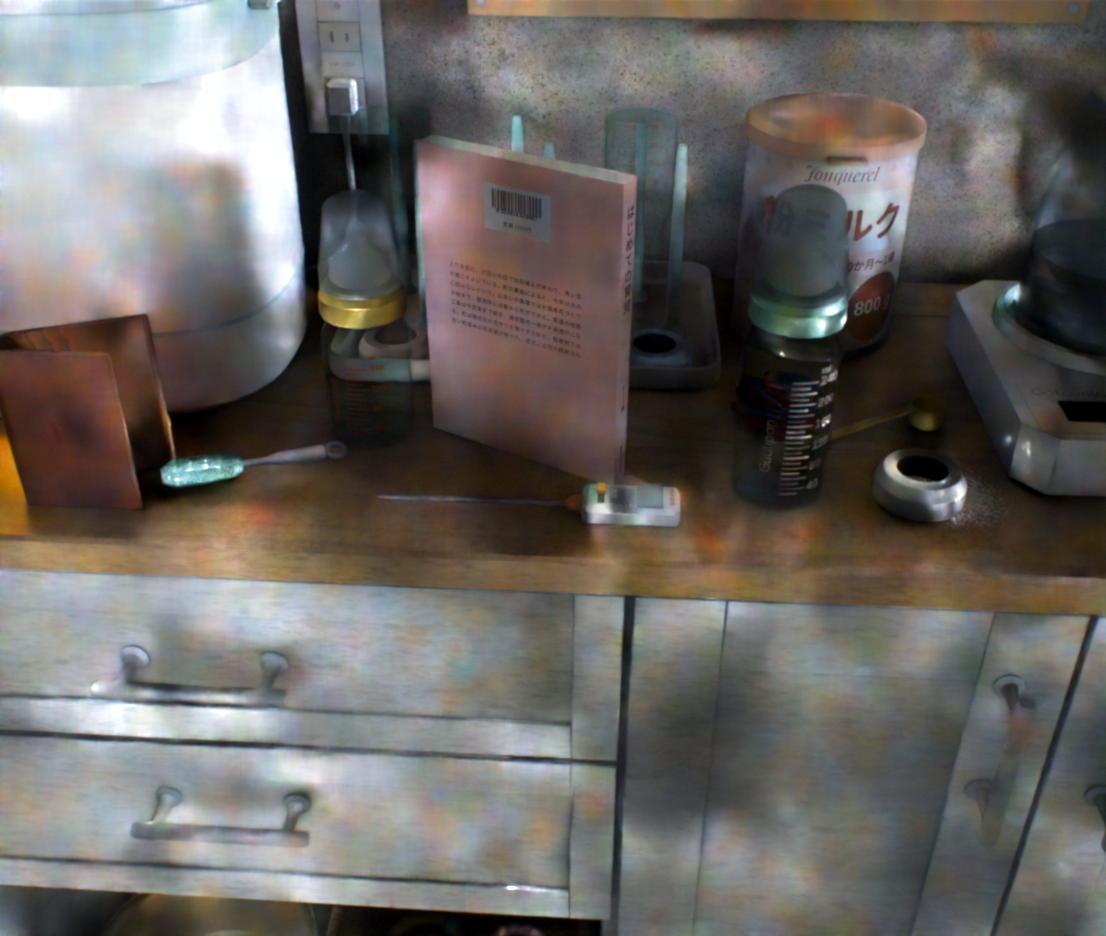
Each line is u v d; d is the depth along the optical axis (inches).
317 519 30.27
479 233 29.88
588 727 32.22
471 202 29.56
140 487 31.50
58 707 33.23
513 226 29.21
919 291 41.63
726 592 29.03
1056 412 31.09
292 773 34.00
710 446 33.14
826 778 32.84
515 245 29.45
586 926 47.79
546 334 30.24
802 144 33.93
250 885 36.84
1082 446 30.04
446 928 52.30
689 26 39.02
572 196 27.90
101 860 36.94
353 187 41.63
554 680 31.60
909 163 34.83
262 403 35.19
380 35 39.60
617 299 28.57
